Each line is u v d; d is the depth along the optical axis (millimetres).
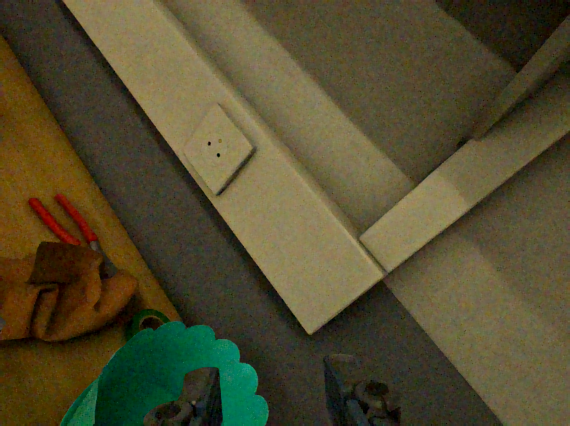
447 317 387
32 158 599
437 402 397
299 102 452
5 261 415
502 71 346
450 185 348
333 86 429
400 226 374
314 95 442
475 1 352
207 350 450
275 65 464
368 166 416
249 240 455
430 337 397
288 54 454
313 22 435
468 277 374
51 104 709
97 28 566
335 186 437
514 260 353
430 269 392
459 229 375
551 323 342
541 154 336
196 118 482
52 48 693
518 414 361
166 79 503
